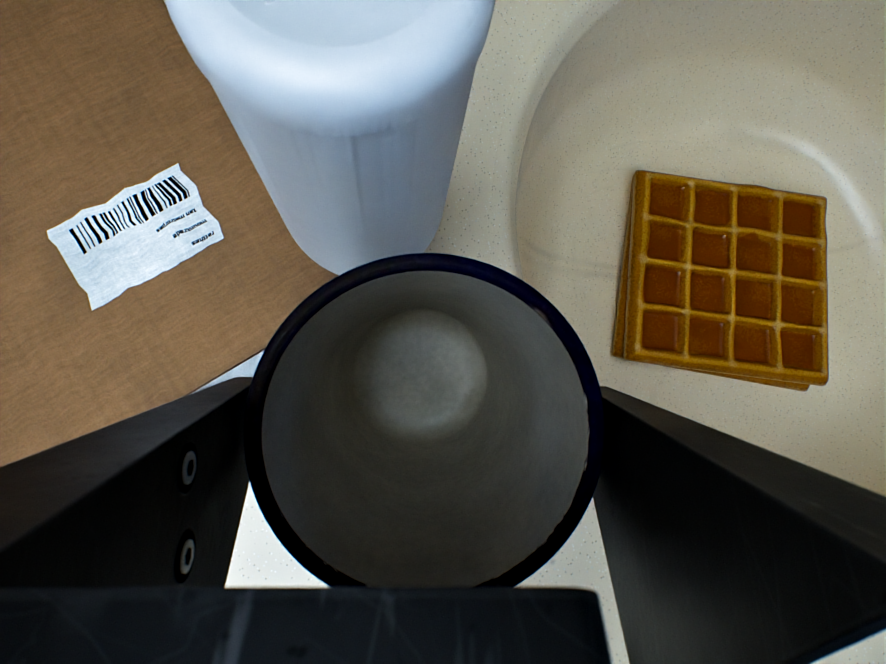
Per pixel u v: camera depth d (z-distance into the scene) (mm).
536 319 134
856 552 58
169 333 294
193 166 311
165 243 302
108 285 296
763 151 526
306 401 158
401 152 137
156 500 82
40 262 295
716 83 503
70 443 83
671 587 97
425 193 173
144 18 325
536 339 145
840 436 471
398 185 154
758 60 487
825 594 62
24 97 311
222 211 308
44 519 57
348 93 110
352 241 190
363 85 109
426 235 219
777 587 70
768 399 486
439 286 149
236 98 117
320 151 129
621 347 460
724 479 82
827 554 62
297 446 148
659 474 102
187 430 93
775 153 526
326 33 110
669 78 494
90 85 315
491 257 324
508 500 156
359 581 129
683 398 481
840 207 519
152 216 304
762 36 466
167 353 292
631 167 515
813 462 461
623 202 509
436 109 128
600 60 434
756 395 486
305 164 137
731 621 79
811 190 524
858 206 514
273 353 124
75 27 320
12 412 281
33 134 307
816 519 65
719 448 93
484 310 163
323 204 161
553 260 492
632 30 425
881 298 503
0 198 300
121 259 299
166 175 309
